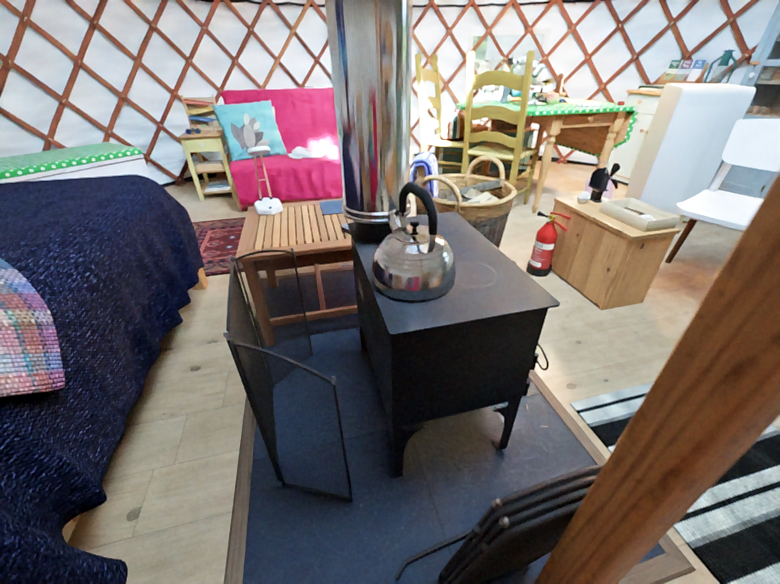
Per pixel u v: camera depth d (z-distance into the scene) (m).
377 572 0.828
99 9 2.670
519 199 3.084
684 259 2.133
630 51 3.364
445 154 3.462
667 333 1.557
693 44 3.119
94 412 0.870
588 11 3.367
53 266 0.884
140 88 3.061
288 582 0.813
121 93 2.937
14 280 0.776
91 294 0.940
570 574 0.431
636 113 2.486
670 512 0.309
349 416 1.194
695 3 2.977
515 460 1.057
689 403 0.253
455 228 1.096
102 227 1.108
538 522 0.408
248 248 1.294
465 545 0.580
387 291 0.770
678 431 0.264
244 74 3.525
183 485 1.012
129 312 1.085
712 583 0.813
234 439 1.135
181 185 3.526
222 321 1.656
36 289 0.809
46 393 0.741
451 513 0.935
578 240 1.781
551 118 2.416
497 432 1.138
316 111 3.120
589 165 4.037
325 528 0.907
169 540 0.896
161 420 1.198
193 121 3.068
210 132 2.954
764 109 2.584
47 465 0.697
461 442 1.109
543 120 2.529
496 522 0.461
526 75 2.146
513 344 0.823
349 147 0.869
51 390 0.725
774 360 0.201
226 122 2.718
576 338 1.534
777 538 0.885
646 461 0.297
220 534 0.906
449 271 0.766
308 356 1.440
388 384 0.837
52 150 2.535
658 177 2.493
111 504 0.970
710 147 2.306
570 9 3.451
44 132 2.660
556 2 3.445
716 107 2.193
